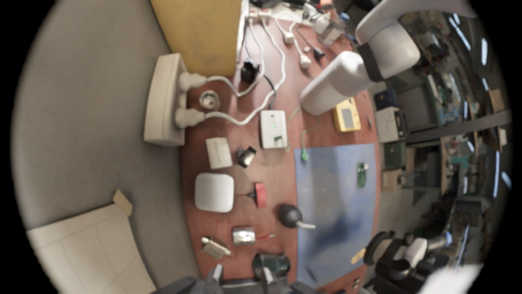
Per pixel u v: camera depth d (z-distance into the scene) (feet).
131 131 0.468
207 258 1.003
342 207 1.309
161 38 0.598
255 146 1.214
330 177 1.313
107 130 0.311
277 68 1.350
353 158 1.400
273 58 1.358
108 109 0.308
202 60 0.951
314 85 1.078
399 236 4.864
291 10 1.561
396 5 0.213
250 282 0.959
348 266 1.256
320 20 1.360
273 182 1.209
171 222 0.758
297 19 1.544
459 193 5.017
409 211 5.204
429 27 2.955
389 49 0.401
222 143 1.072
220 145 1.065
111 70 0.282
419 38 4.673
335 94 0.925
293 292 0.266
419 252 0.353
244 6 0.917
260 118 1.170
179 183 1.039
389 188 4.195
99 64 0.211
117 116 0.365
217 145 1.060
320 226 1.237
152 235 0.500
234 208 1.119
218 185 1.044
